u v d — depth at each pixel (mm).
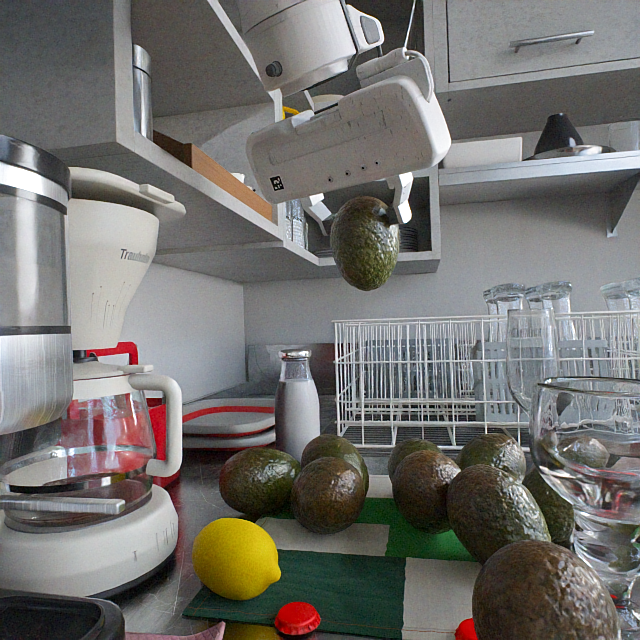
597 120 1243
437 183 1063
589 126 1275
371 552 428
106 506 254
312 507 434
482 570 257
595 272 1269
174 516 432
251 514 515
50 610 278
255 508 504
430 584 372
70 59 382
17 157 211
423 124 374
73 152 392
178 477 659
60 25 384
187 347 1108
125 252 395
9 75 394
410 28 1119
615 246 1259
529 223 1304
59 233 270
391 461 541
